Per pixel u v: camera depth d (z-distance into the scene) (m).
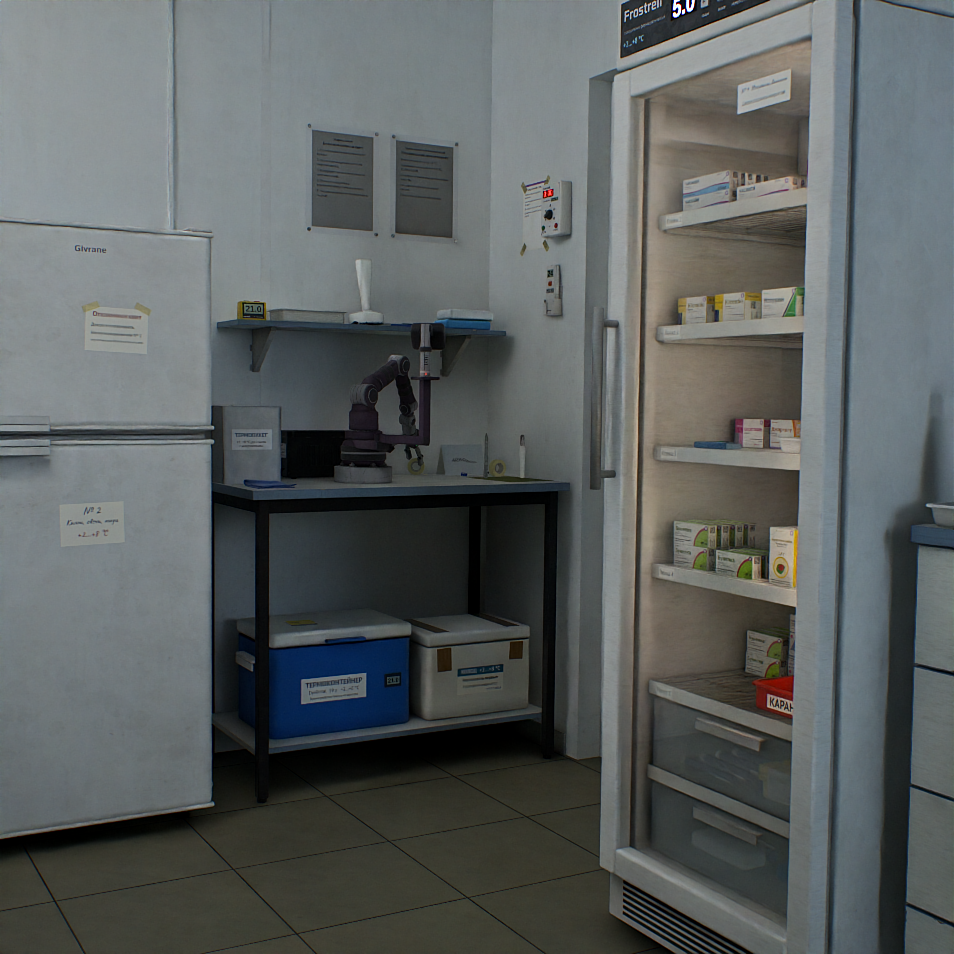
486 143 4.213
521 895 2.784
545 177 3.934
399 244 4.077
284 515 3.938
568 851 3.059
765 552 2.416
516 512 4.127
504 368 4.175
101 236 2.980
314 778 3.622
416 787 3.550
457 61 4.142
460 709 3.781
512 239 4.114
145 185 3.665
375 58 3.997
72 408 2.970
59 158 3.542
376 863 2.965
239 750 3.901
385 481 3.642
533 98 3.986
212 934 2.562
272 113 3.841
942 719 2.019
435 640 3.724
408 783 3.586
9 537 2.918
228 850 3.038
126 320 3.020
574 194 3.796
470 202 4.197
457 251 4.184
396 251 4.074
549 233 3.837
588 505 3.809
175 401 3.091
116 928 2.585
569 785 3.586
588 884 2.852
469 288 4.214
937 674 2.026
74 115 3.555
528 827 3.228
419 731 3.653
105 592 3.034
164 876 2.868
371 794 3.482
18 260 2.891
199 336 3.111
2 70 3.454
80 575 3.003
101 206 3.607
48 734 2.988
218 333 3.798
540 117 3.953
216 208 3.773
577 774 3.693
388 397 4.091
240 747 3.912
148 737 3.107
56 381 2.949
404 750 3.923
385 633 3.653
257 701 3.379
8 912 2.658
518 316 4.091
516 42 4.069
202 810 3.330
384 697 3.663
